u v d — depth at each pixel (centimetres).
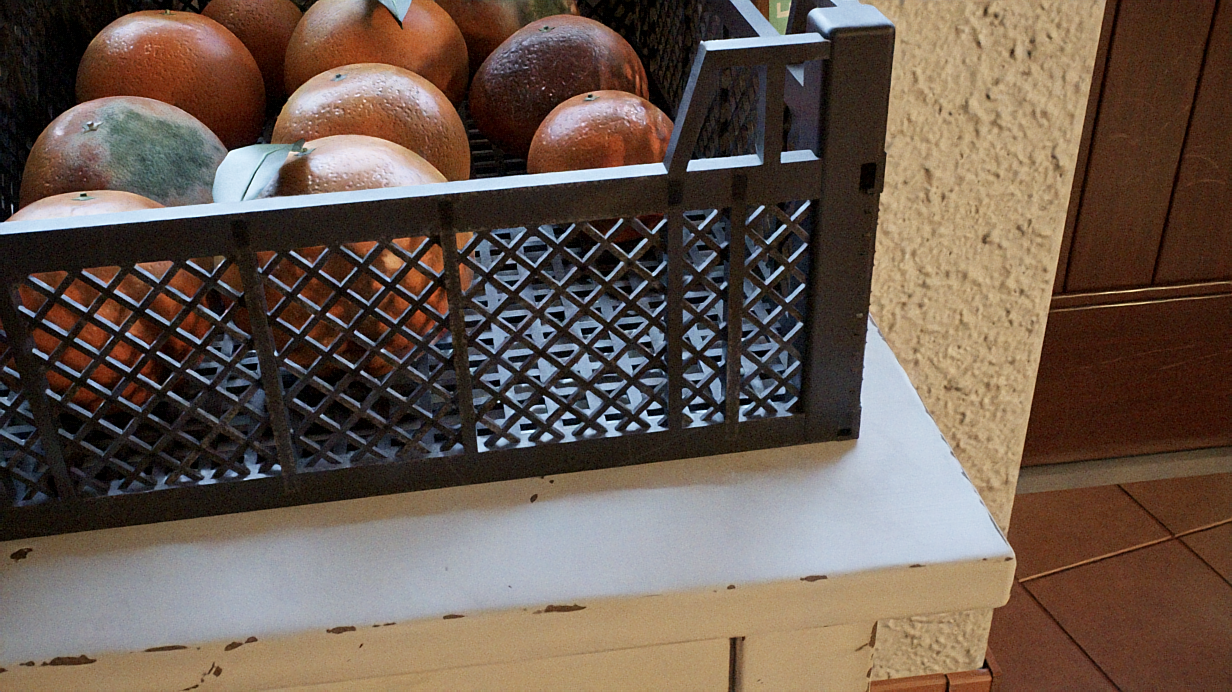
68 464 35.8
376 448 37.5
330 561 35.6
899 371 43.2
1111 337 136.7
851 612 35.3
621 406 38.0
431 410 40.9
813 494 37.6
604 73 53.4
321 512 37.5
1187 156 127.1
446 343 44.6
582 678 39.8
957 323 88.7
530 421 37.7
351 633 33.4
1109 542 135.3
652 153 47.6
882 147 34.5
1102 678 118.9
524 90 53.4
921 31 76.8
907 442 39.7
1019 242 85.8
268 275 33.8
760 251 35.9
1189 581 129.9
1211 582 129.7
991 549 35.3
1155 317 136.0
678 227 34.8
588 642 34.6
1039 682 118.7
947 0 76.0
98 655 32.8
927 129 80.4
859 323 37.4
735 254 35.5
